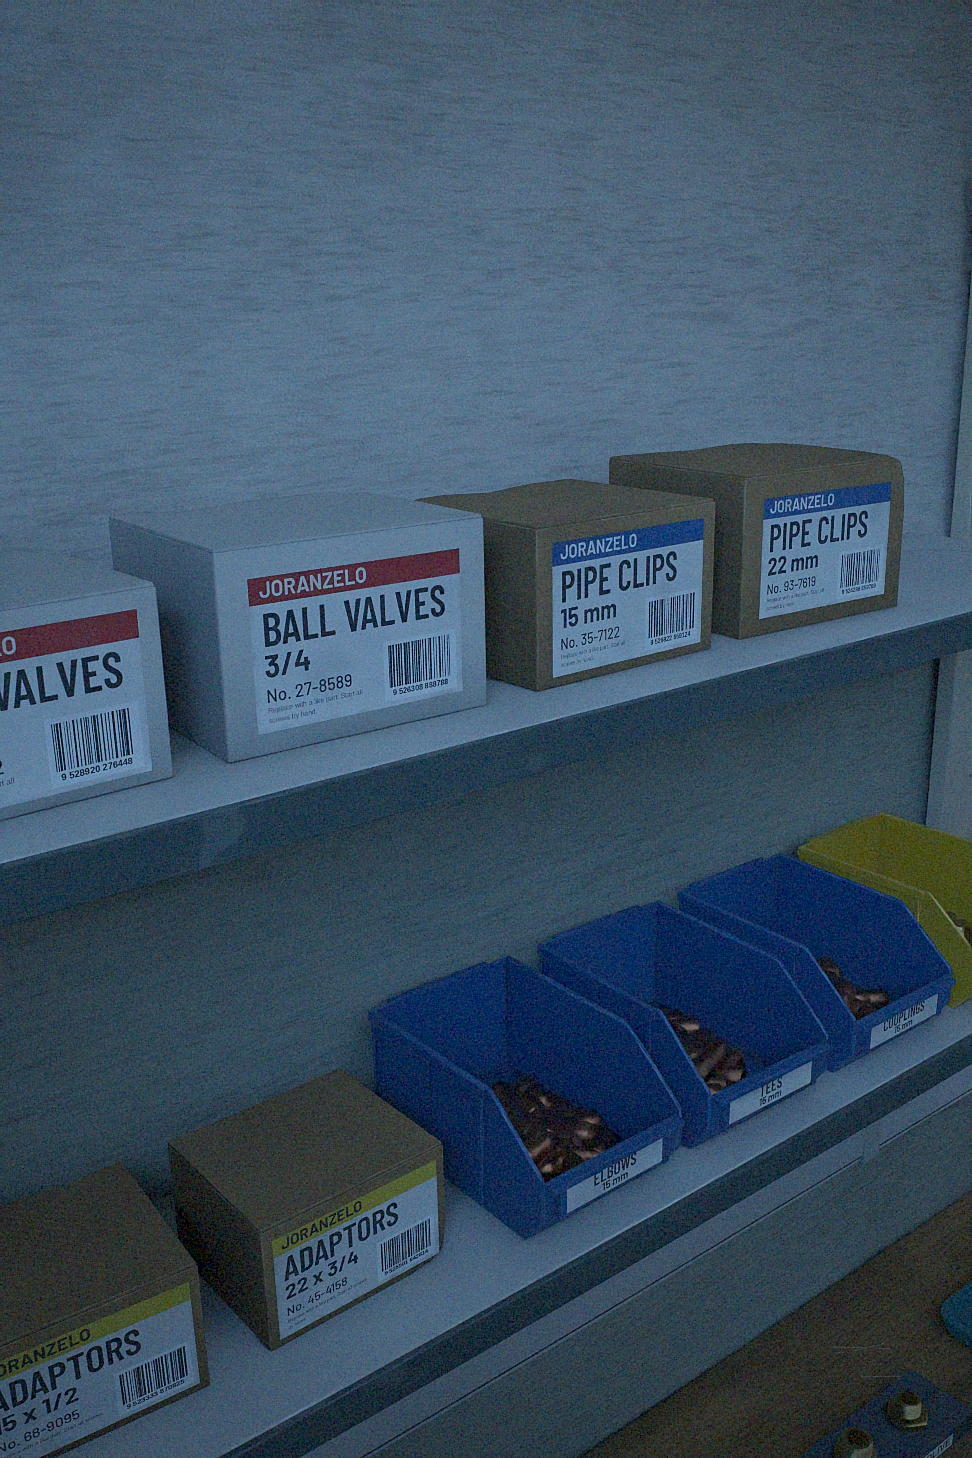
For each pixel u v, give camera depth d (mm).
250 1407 660
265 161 708
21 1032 739
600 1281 772
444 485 827
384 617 627
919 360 1082
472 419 828
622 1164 788
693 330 923
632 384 901
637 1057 833
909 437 1097
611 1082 858
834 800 1149
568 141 824
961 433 1113
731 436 970
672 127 871
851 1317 1287
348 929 861
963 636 846
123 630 552
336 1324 713
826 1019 925
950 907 1124
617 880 1005
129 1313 635
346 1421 672
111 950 761
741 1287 1238
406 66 745
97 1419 639
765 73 909
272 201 716
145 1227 676
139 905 765
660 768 1005
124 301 680
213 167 692
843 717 1129
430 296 789
